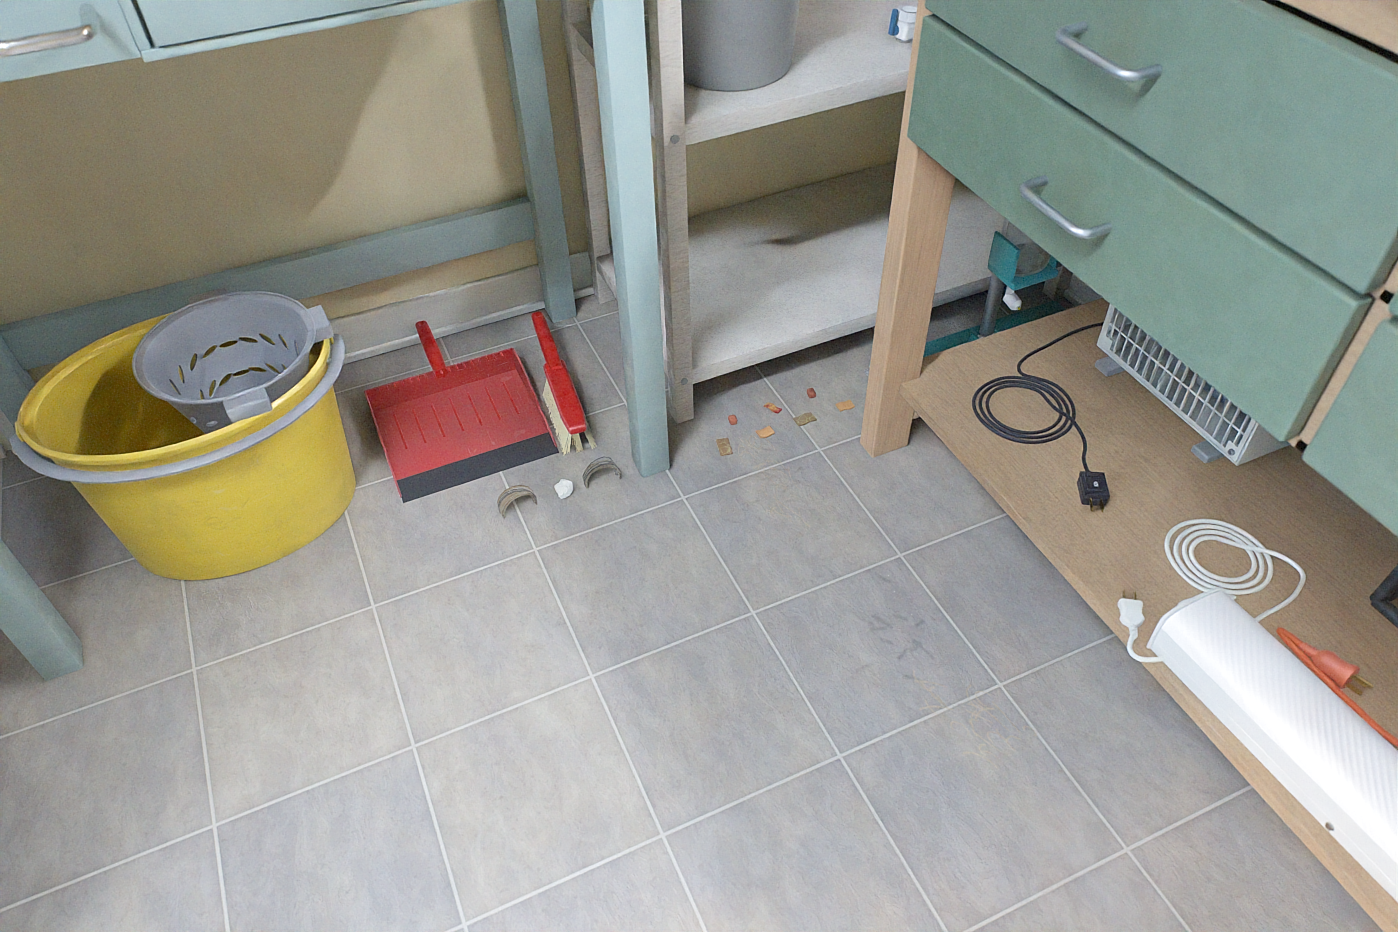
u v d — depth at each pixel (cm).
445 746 125.2
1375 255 71.2
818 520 148.8
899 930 109.2
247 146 147.5
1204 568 123.9
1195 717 111.3
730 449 158.7
